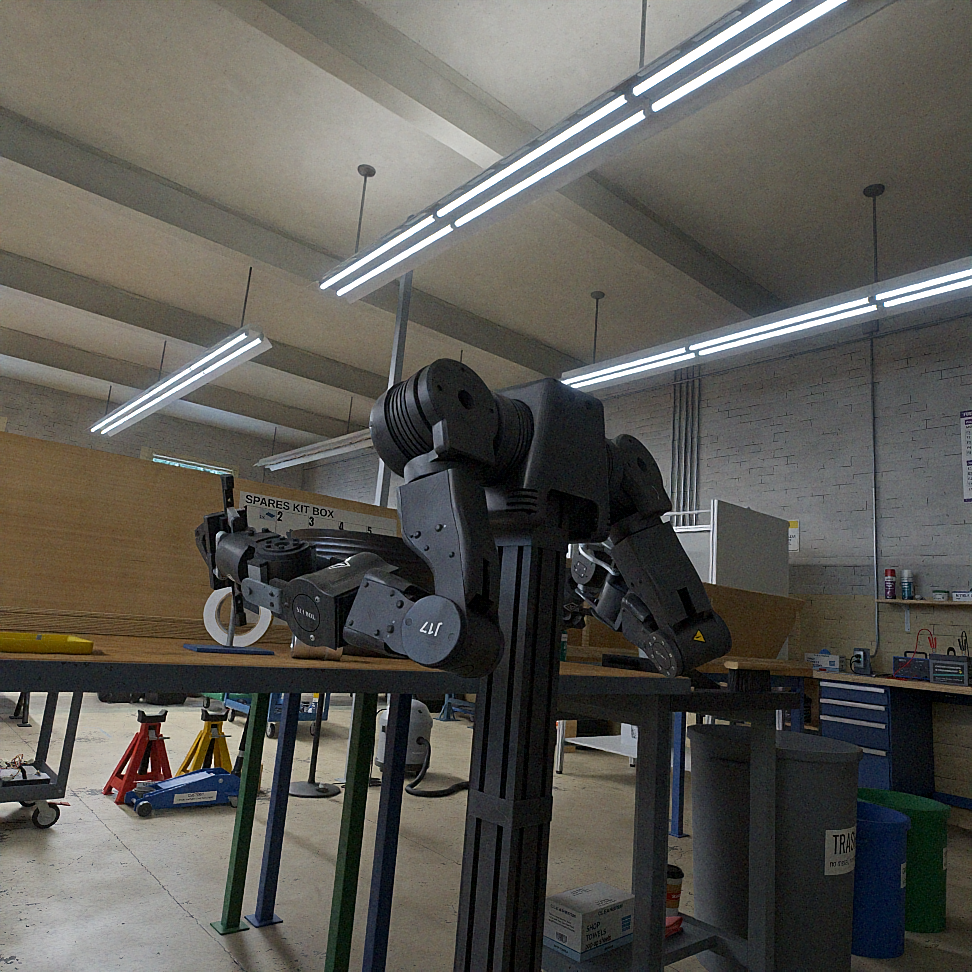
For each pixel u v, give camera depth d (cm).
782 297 567.9
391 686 108.0
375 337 718.9
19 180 493.3
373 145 425.5
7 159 418.0
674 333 651.1
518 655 74.2
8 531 129.7
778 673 317.5
